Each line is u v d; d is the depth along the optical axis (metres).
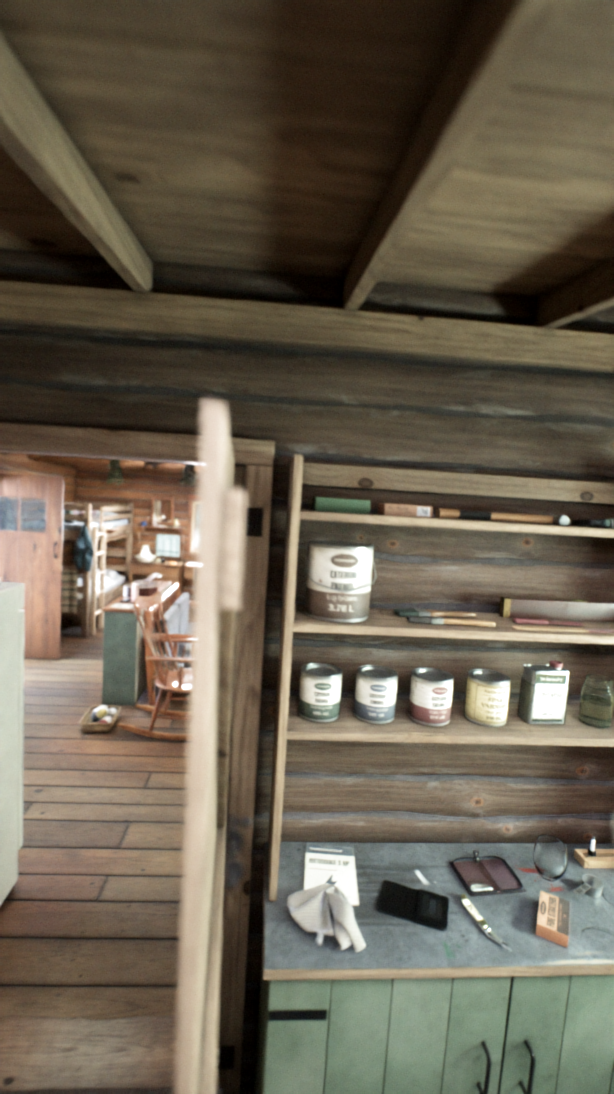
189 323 1.326
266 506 1.371
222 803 1.092
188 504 8.204
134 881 2.380
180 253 1.268
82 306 1.305
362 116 0.687
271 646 1.468
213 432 0.471
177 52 0.591
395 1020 1.121
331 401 1.421
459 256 1.161
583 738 1.280
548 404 1.453
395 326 1.363
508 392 1.439
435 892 1.321
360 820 1.529
